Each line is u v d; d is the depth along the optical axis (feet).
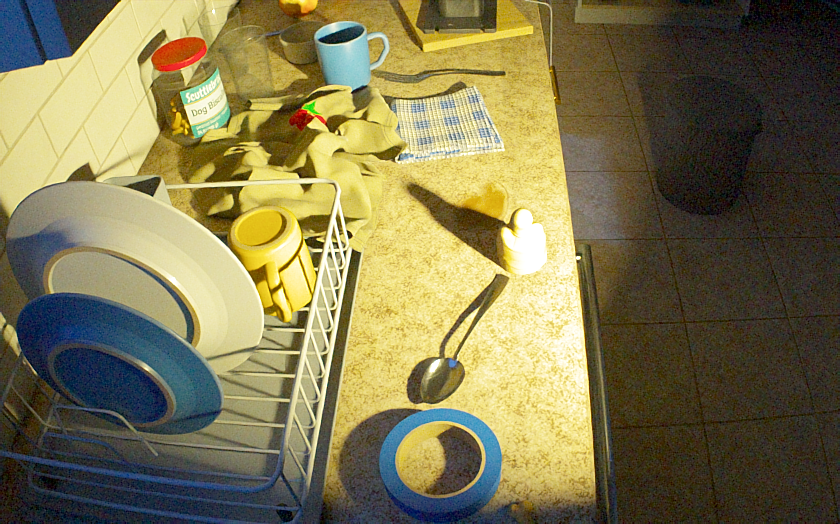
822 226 6.675
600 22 10.077
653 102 8.484
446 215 2.920
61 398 2.371
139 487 2.105
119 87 3.134
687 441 5.179
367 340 2.497
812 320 5.837
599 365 3.013
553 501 1.985
